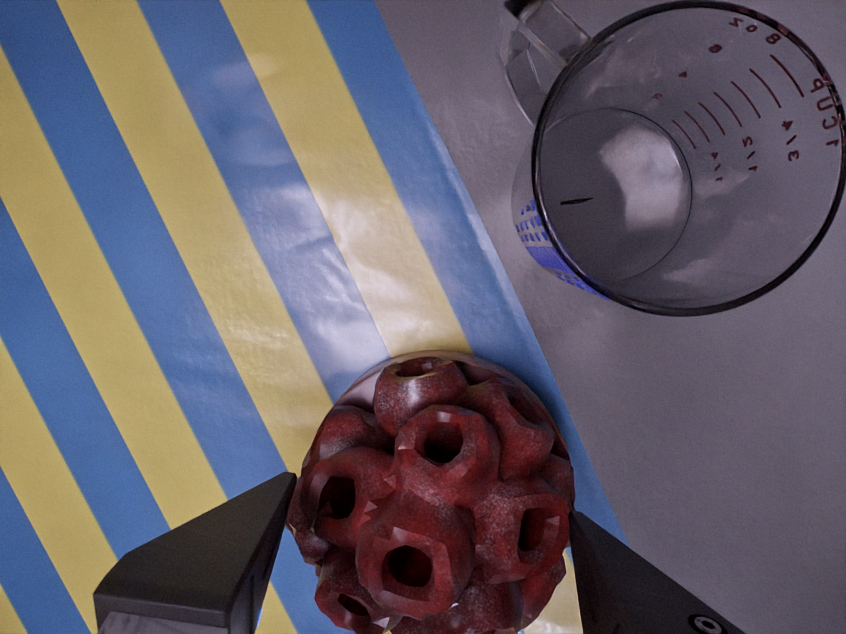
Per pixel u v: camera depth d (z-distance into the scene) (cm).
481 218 20.4
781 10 18.7
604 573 13.3
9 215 22.0
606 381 20.4
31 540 23.5
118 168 21.4
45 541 23.5
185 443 22.4
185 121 21.0
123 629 10.0
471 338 21.0
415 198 20.6
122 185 21.5
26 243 22.1
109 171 21.5
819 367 19.9
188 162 21.2
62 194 21.7
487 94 19.9
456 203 20.5
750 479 20.6
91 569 23.4
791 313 19.6
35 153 21.6
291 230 21.1
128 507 22.9
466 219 20.5
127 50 20.9
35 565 23.6
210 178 21.2
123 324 22.1
